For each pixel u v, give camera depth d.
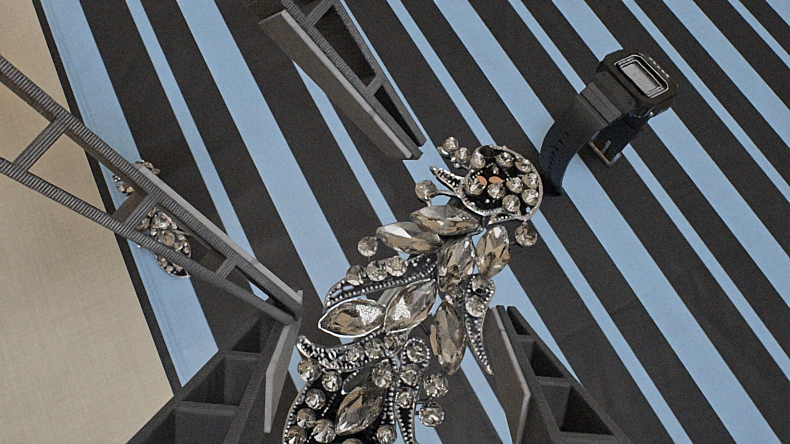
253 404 0.085
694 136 0.448
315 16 0.100
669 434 0.353
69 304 0.354
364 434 0.118
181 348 0.348
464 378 0.356
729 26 0.500
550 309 0.379
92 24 0.440
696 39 0.490
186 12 0.452
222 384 0.097
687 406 0.361
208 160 0.401
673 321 0.384
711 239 0.412
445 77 0.449
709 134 0.450
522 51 0.466
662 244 0.406
